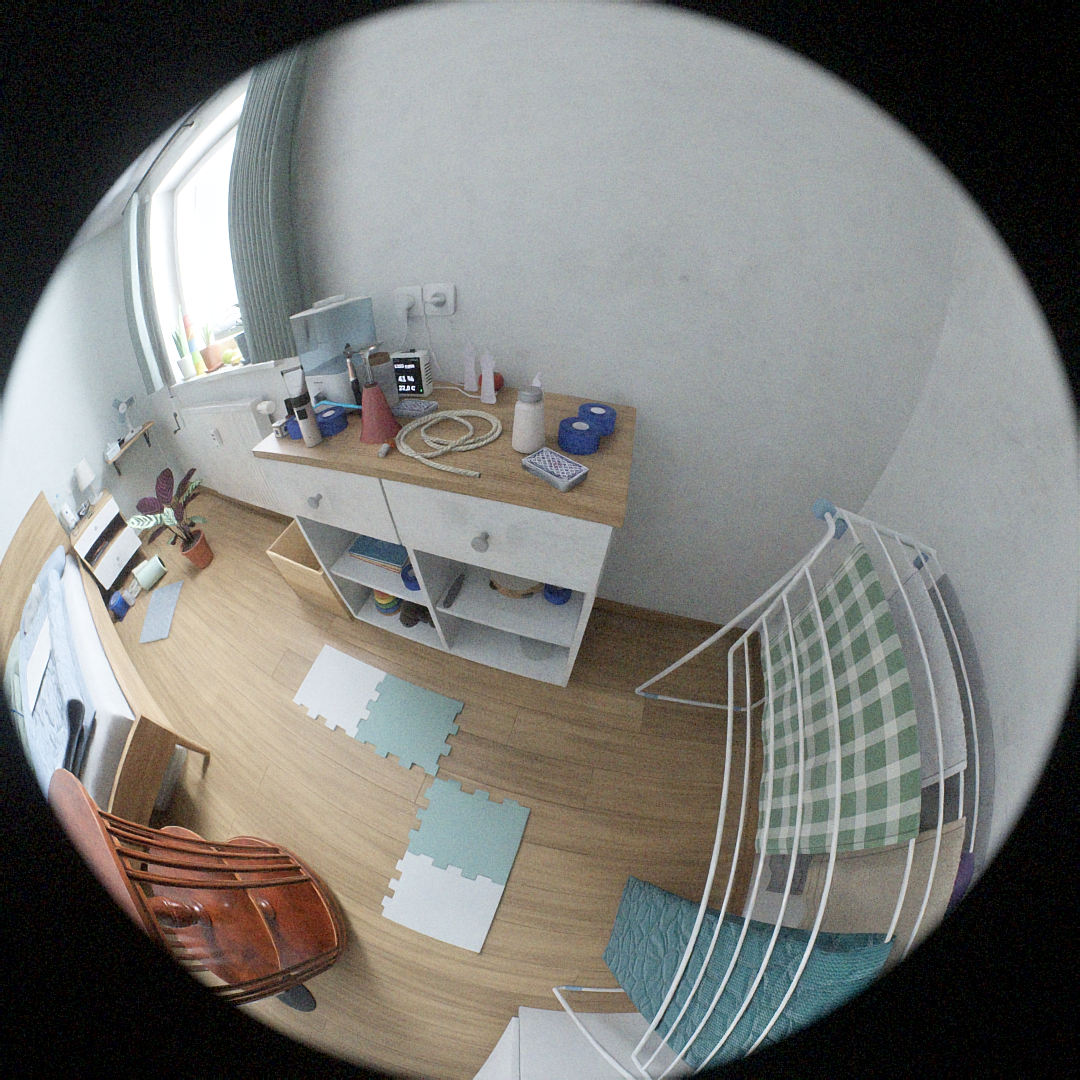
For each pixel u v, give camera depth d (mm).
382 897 533
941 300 211
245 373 911
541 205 452
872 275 300
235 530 1489
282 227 415
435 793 797
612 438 617
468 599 902
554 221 475
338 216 487
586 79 188
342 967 283
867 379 465
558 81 201
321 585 1030
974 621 232
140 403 1095
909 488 477
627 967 284
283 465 598
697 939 215
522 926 520
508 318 656
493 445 579
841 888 139
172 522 1045
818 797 225
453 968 382
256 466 1159
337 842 632
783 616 1017
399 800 772
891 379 429
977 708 127
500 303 633
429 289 624
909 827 82
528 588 890
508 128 315
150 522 927
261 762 748
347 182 412
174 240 471
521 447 550
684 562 1025
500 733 957
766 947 110
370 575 937
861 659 257
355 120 258
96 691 314
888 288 295
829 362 488
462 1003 271
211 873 223
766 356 546
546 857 687
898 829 93
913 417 445
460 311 663
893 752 154
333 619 1188
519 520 527
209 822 504
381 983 276
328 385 618
